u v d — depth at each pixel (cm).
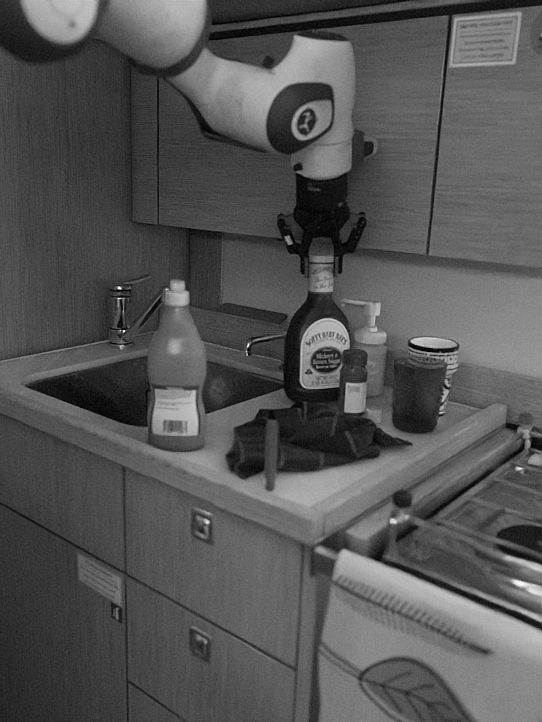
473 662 64.1
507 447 109.2
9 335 134.9
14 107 126.8
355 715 74.0
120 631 103.3
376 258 136.3
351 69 92.2
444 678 66.9
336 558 73.4
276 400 118.2
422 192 109.0
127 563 99.1
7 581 122.5
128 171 148.9
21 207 131.7
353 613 71.7
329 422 97.6
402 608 68.2
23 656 123.8
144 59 73.3
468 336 127.4
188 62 77.5
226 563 86.1
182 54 73.8
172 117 139.1
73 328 145.9
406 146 109.3
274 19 124.5
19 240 132.6
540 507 94.3
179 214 142.6
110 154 144.6
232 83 90.3
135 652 101.9
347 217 106.0
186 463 86.8
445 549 76.0
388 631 69.7
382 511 84.8
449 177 105.9
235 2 120.3
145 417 148.7
